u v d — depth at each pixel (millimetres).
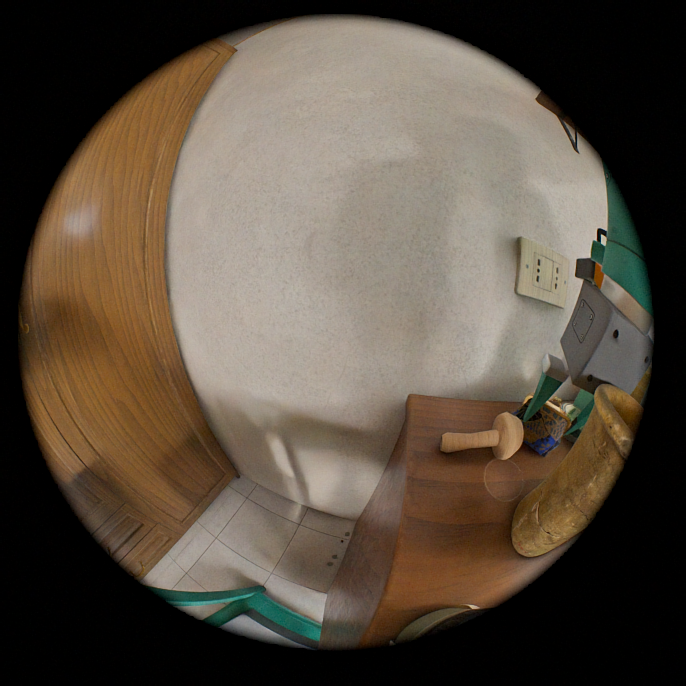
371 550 118
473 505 73
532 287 137
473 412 182
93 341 153
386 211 185
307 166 188
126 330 253
